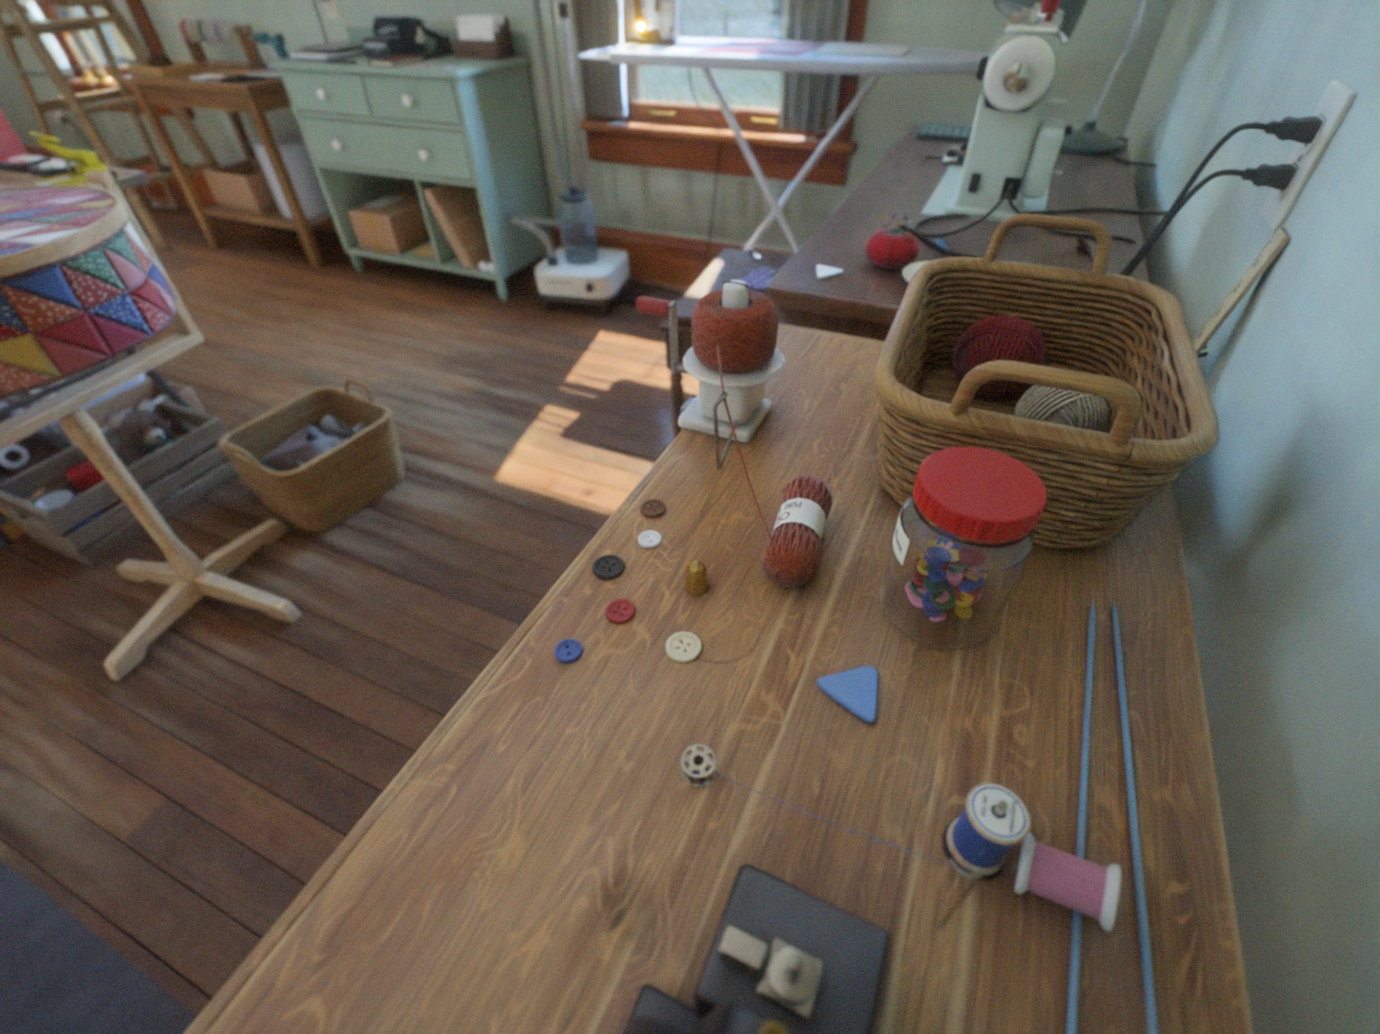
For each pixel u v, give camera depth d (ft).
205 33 9.334
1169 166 3.800
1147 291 1.933
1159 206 3.751
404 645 4.531
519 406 6.848
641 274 9.215
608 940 1.024
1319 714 1.207
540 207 8.974
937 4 6.133
